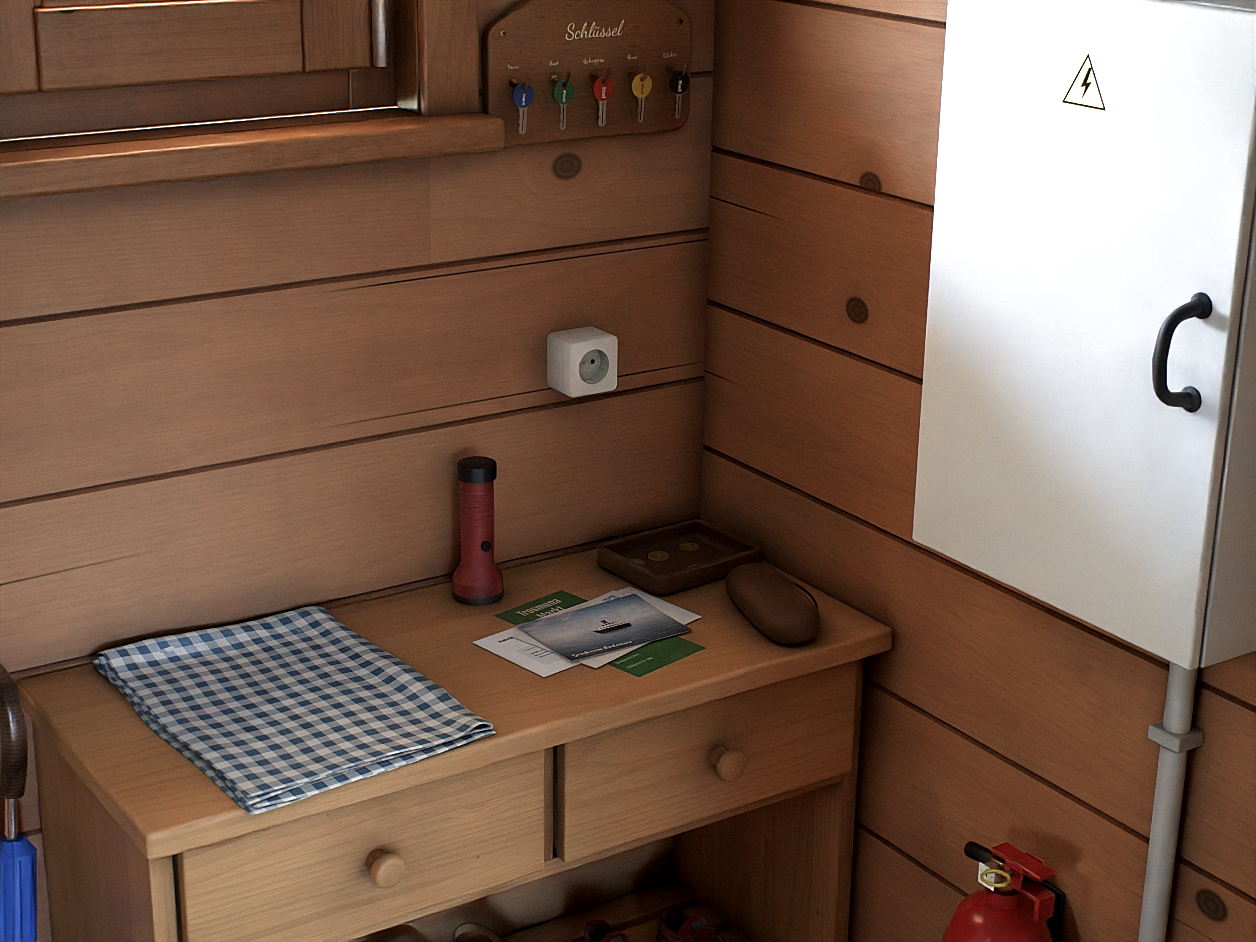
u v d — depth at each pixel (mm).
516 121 2049
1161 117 1536
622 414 2252
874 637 2067
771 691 2031
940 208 1762
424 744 1801
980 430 1768
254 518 2031
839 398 2098
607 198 2157
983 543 1790
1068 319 1655
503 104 2035
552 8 2035
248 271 1950
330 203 1978
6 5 1778
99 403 1904
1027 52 1642
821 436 2135
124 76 1856
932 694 2053
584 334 2160
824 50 2022
